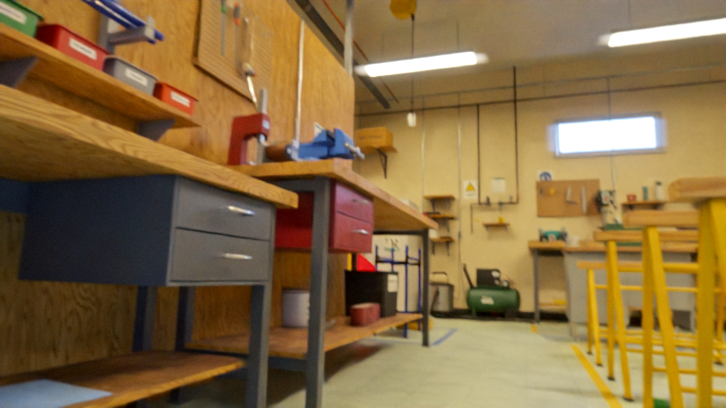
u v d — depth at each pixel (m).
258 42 2.436
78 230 1.125
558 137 5.972
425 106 6.609
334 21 5.217
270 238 1.432
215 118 2.119
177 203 1.054
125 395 1.001
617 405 1.858
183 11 1.935
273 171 1.664
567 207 5.753
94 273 1.086
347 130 3.710
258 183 1.319
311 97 3.091
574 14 4.947
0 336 1.232
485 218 6.090
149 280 1.029
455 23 5.188
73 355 1.428
